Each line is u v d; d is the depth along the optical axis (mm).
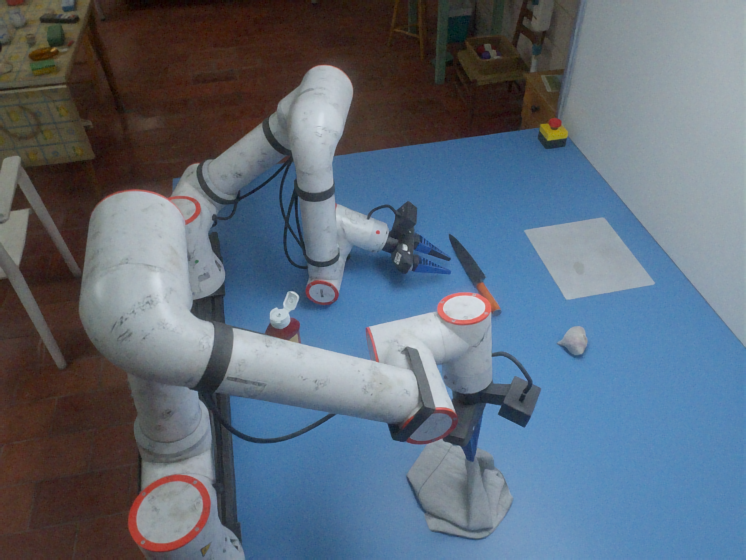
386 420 833
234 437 1307
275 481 1234
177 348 666
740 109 1342
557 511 1177
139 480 1012
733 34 1327
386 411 817
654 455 1255
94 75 3976
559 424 1311
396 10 4318
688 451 1260
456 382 981
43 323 2388
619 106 1782
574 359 1432
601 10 1793
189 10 5140
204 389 700
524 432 1299
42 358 2547
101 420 2328
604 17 1784
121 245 704
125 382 2450
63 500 2106
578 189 1893
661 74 1579
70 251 3018
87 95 4138
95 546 1992
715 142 1431
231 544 1044
